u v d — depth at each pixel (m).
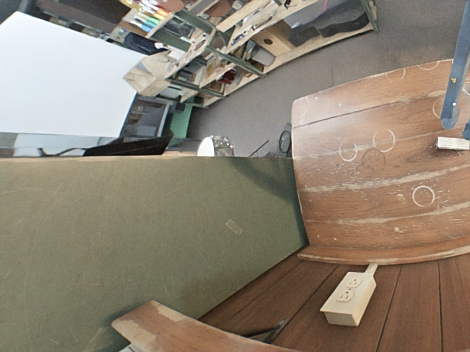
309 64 1.521
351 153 0.447
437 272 0.265
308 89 1.442
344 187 0.421
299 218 0.409
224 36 0.838
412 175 0.435
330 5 1.770
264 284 0.167
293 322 0.110
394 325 0.132
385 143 0.456
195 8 0.512
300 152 0.442
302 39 1.421
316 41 1.484
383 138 0.459
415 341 0.106
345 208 0.404
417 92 0.494
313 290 0.187
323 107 0.482
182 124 1.076
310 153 0.443
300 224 0.401
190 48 0.705
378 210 0.407
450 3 1.715
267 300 0.134
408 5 1.706
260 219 0.260
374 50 1.541
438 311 0.156
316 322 0.120
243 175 0.255
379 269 0.289
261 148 1.266
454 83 0.316
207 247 0.120
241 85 1.374
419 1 1.724
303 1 0.917
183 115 1.117
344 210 0.402
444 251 0.325
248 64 1.169
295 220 0.387
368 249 0.363
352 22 1.363
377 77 0.507
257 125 1.334
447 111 0.359
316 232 0.374
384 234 0.388
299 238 0.367
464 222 0.400
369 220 0.398
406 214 0.406
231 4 0.717
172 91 1.313
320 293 0.183
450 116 0.366
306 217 0.386
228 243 0.158
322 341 0.093
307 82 1.463
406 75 0.508
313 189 0.414
